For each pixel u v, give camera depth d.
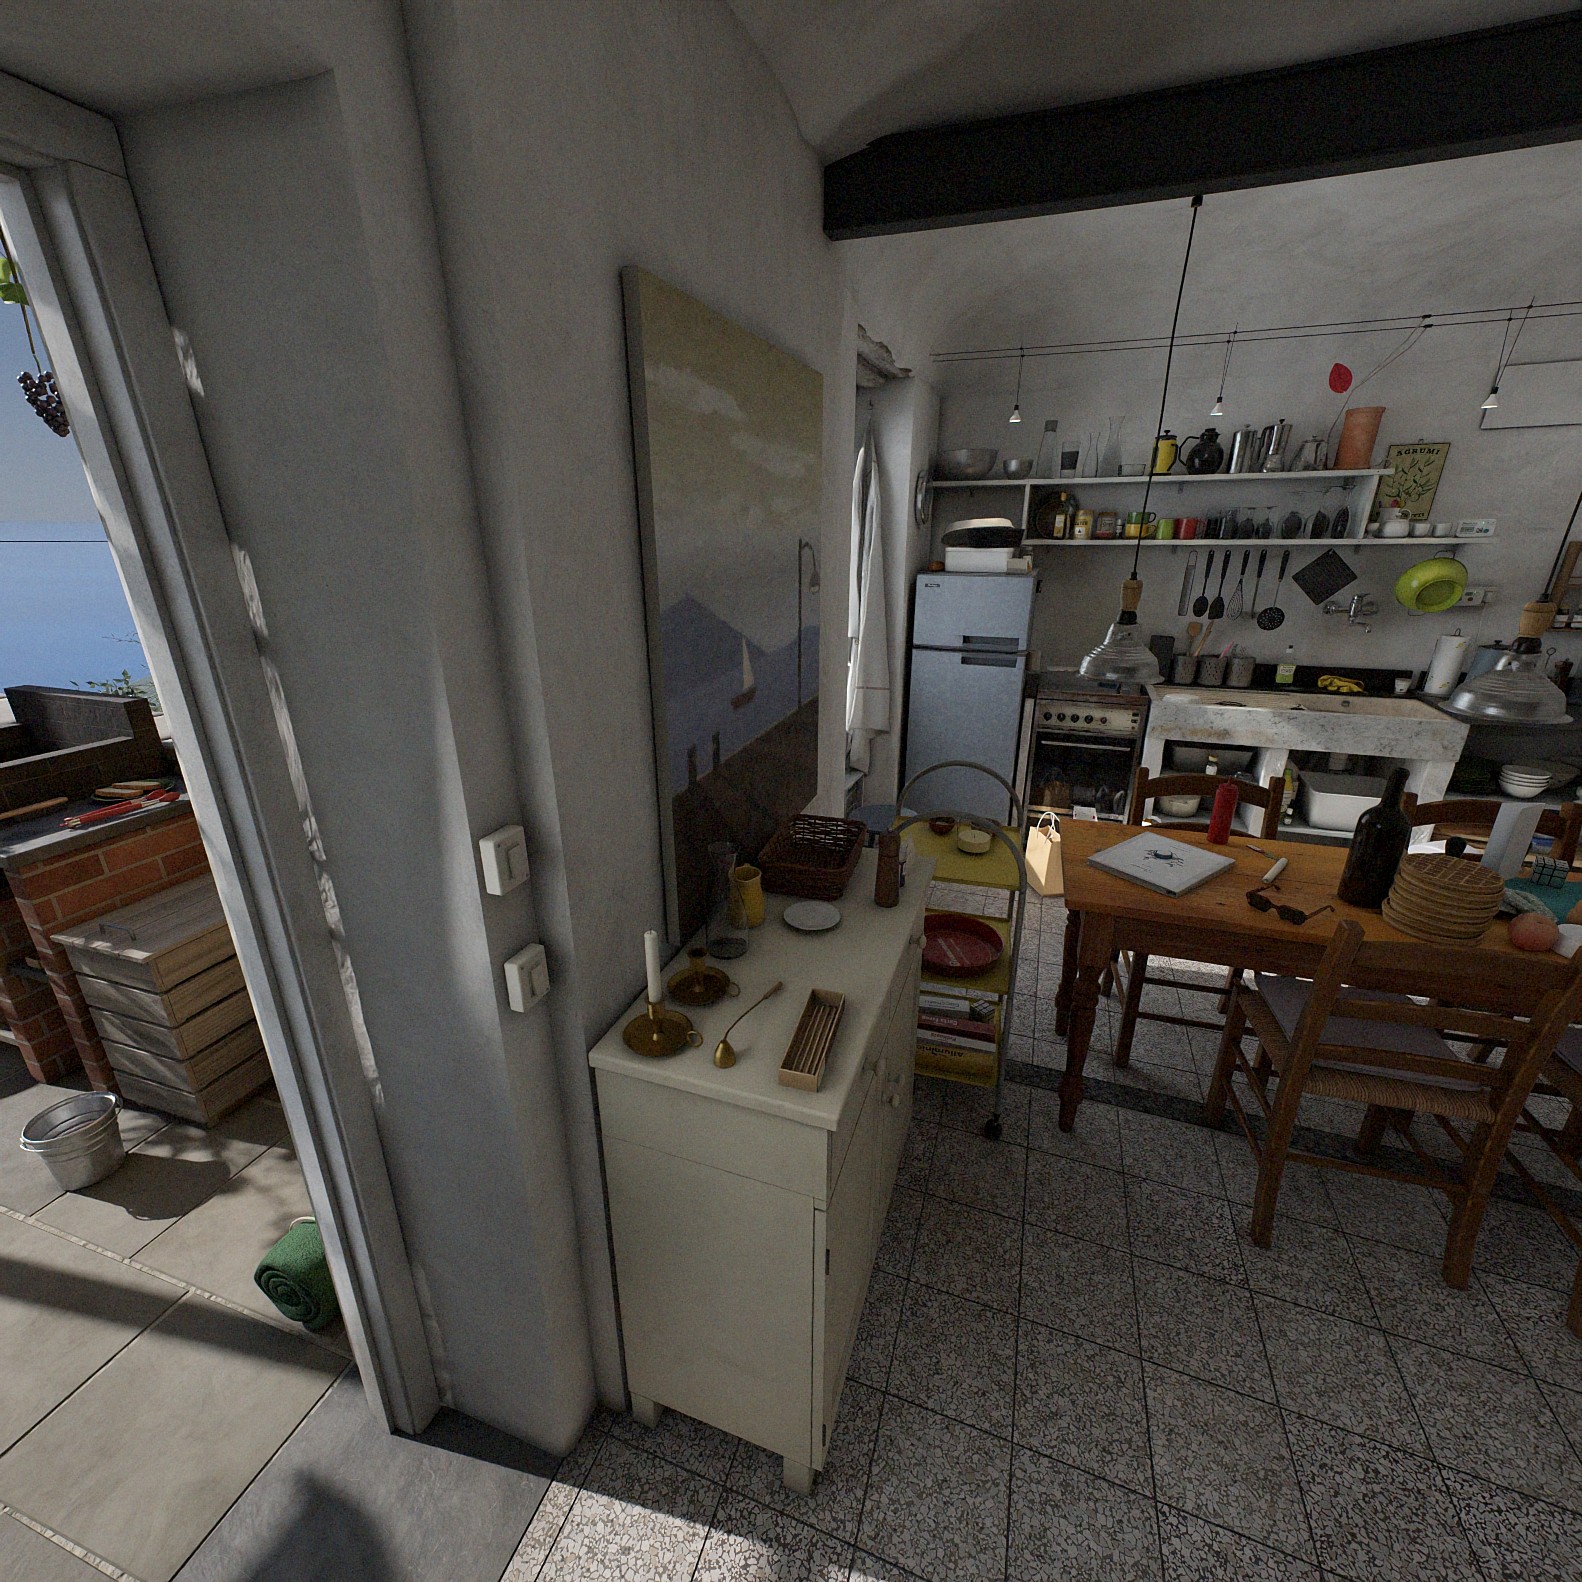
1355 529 3.349
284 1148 2.148
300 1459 1.456
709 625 1.371
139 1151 2.149
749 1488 1.402
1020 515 3.940
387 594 0.901
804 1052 1.172
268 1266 1.638
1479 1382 1.587
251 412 0.878
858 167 1.734
